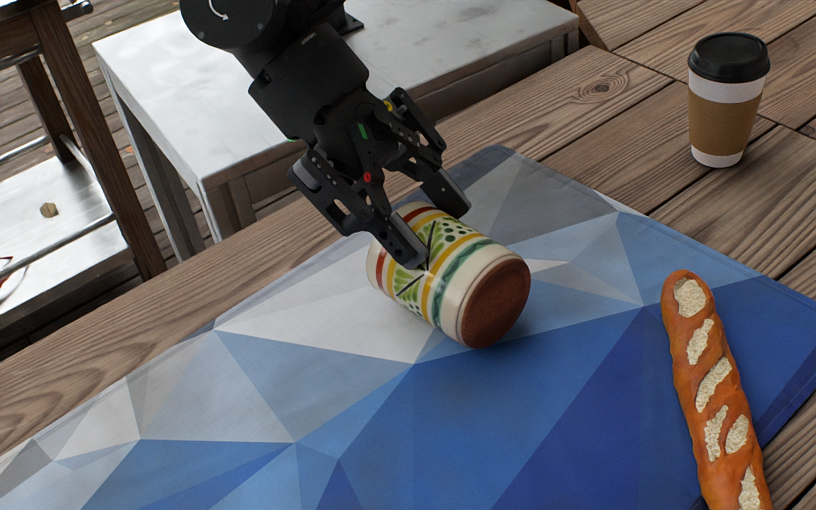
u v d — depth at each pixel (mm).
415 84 850
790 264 630
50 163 2160
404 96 632
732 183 710
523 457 529
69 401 615
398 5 994
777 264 632
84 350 653
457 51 891
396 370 596
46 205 2010
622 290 628
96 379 628
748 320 590
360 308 648
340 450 550
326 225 734
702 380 524
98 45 1019
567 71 880
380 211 555
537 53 920
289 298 666
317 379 599
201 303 678
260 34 504
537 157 772
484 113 838
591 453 525
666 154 752
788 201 684
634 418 540
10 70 3159
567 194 722
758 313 594
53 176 2110
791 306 595
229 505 528
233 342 637
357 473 535
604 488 505
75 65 1583
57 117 2081
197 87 903
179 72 935
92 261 1827
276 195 2321
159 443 572
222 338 641
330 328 636
